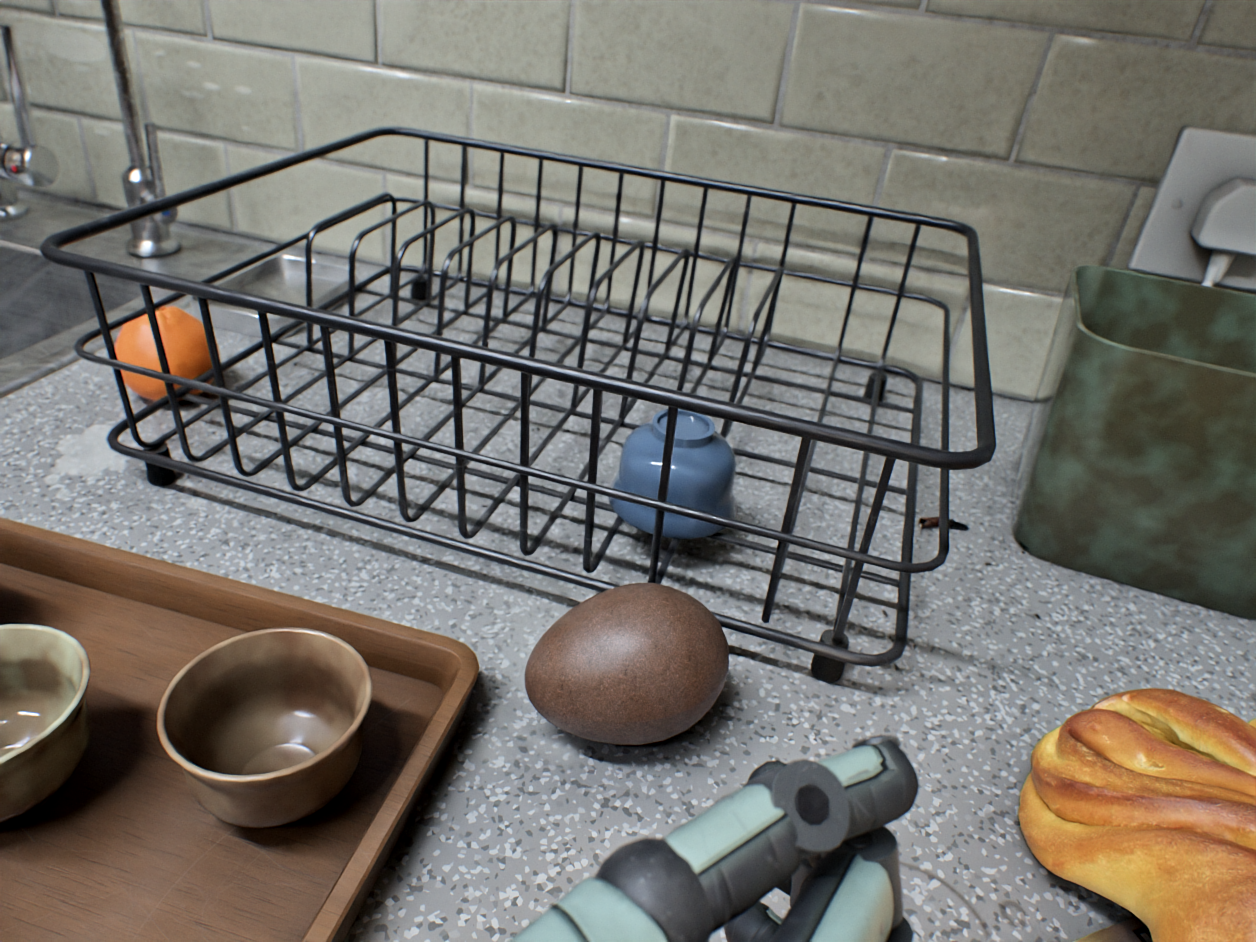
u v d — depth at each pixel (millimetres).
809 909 167
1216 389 403
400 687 357
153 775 313
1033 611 443
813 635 414
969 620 433
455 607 409
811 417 597
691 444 421
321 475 449
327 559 430
